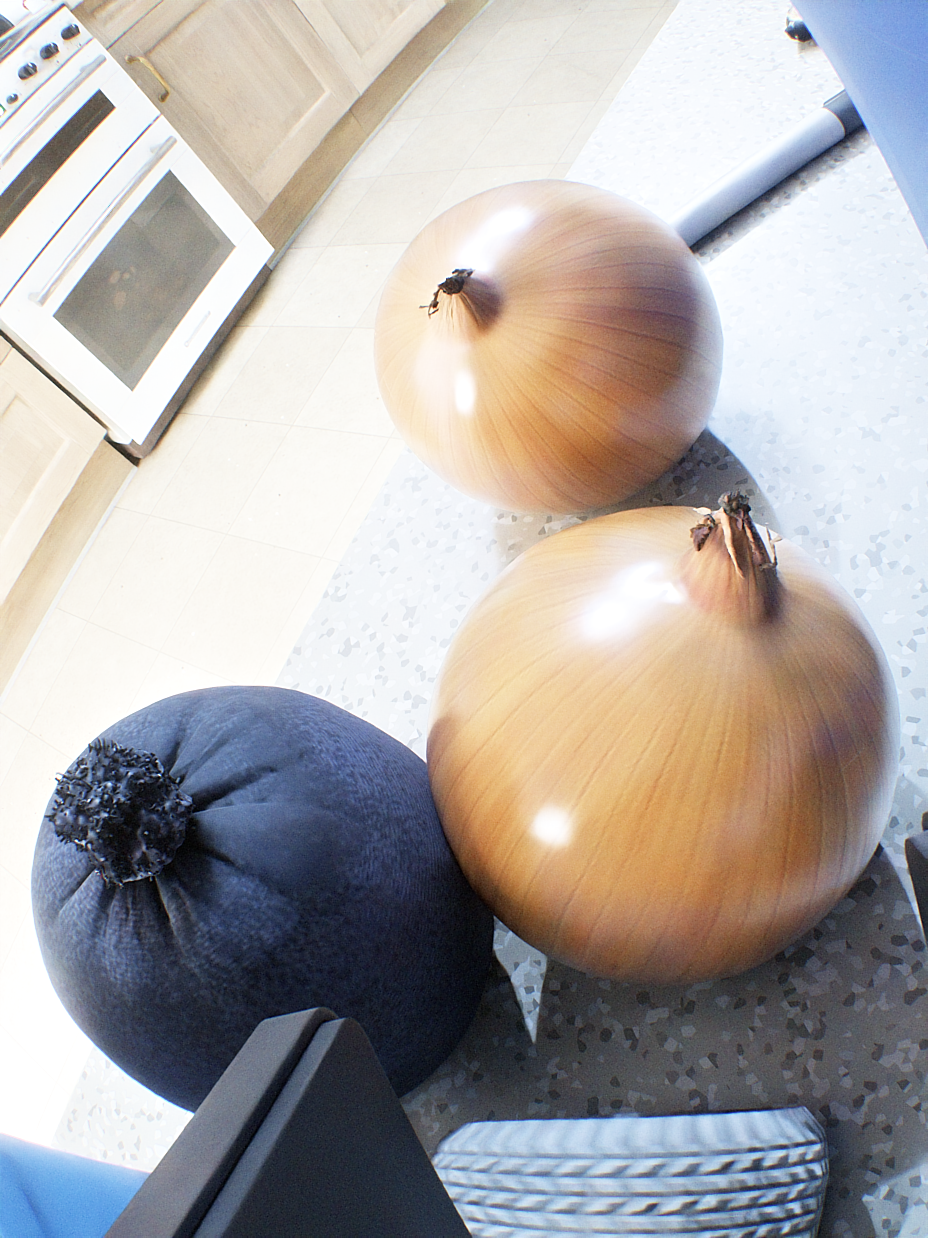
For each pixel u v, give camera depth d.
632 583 0.126
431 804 0.152
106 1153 0.204
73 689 1.731
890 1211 0.131
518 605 0.136
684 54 0.315
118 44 1.539
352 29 2.013
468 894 0.152
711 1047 0.163
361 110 2.202
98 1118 0.211
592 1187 0.111
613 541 0.135
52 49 1.373
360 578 0.255
